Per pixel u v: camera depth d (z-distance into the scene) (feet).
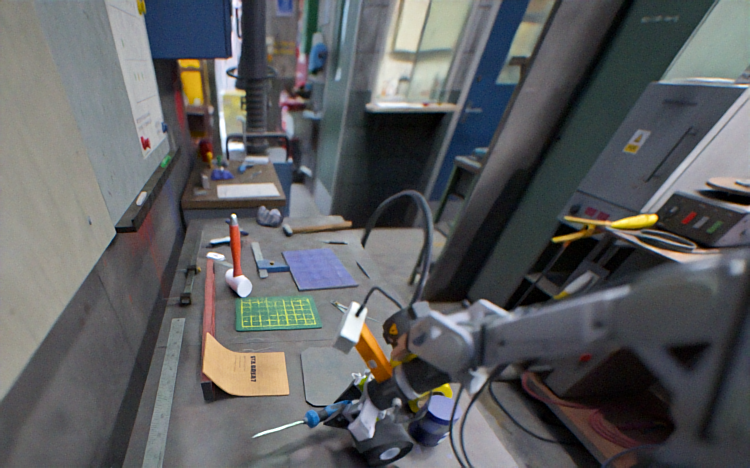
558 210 5.527
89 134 1.679
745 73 3.376
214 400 1.979
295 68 16.542
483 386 1.109
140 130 2.566
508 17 7.904
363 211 11.289
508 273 6.647
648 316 0.576
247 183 4.918
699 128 3.633
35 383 1.277
